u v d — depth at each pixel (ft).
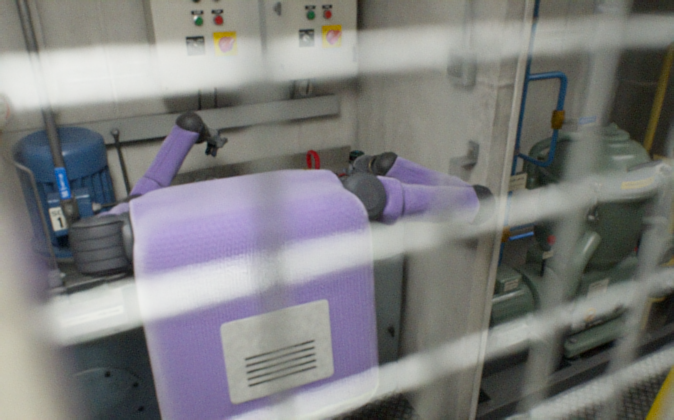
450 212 0.376
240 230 2.868
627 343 0.569
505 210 0.427
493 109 4.433
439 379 6.051
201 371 2.933
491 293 5.285
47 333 0.293
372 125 6.329
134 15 5.145
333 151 6.634
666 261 7.136
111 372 4.514
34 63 3.750
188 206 3.040
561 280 0.467
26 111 5.055
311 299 3.088
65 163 4.425
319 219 3.022
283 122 6.251
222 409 3.033
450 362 0.465
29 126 5.114
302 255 3.004
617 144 6.302
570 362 7.026
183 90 5.106
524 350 6.929
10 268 0.228
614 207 6.268
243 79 0.293
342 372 3.289
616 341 7.489
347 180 3.650
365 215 3.186
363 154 5.805
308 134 6.452
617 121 8.043
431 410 0.455
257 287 2.941
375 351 3.408
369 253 0.375
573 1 7.461
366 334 3.314
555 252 6.821
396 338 6.331
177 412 2.972
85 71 0.260
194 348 2.888
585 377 6.973
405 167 4.593
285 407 0.377
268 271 0.332
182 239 2.768
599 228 6.402
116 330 4.390
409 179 4.560
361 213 3.154
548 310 0.483
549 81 7.840
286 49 5.390
